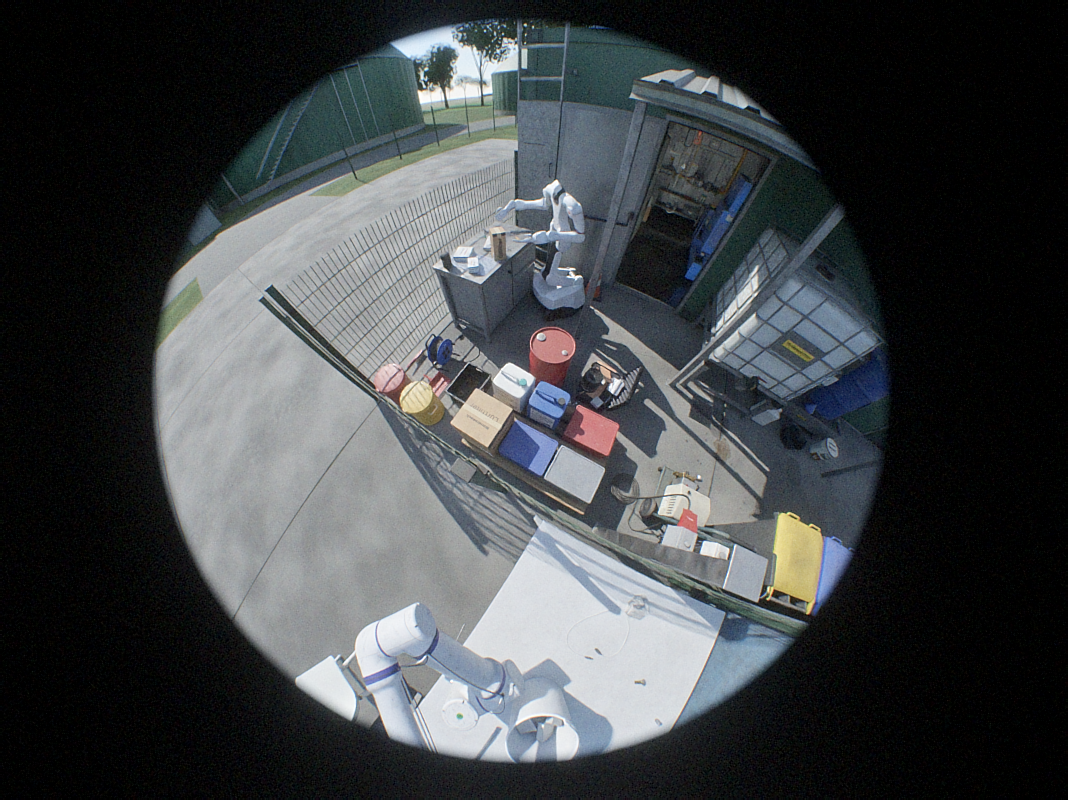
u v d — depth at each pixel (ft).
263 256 13.704
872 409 5.598
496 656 2.741
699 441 6.827
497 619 3.040
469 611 4.764
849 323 2.918
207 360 8.534
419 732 1.047
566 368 6.523
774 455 6.456
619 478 6.345
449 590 4.995
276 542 5.091
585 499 5.197
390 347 8.541
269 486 5.885
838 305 2.867
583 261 9.455
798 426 6.938
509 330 8.877
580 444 6.053
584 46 3.500
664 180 13.868
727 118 1.869
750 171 9.906
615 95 4.369
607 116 4.625
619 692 2.367
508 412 5.362
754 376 5.543
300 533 5.328
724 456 6.552
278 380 7.864
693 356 8.441
